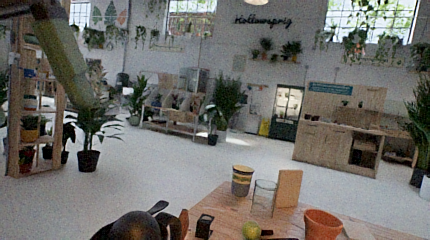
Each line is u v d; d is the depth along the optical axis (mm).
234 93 5433
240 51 7919
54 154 2707
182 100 5792
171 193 2549
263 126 7433
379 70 6399
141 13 9470
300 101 7205
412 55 4762
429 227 2603
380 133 4146
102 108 2945
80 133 4595
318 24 6919
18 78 2273
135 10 9582
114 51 10144
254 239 630
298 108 7239
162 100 6256
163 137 5280
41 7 169
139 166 3236
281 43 7379
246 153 4866
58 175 2602
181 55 8835
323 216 687
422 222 2707
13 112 2336
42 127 2755
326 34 5298
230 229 693
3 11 170
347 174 4333
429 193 3467
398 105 6261
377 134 4216
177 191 2619
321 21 6900
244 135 7142
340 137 4436
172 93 6035
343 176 4162
